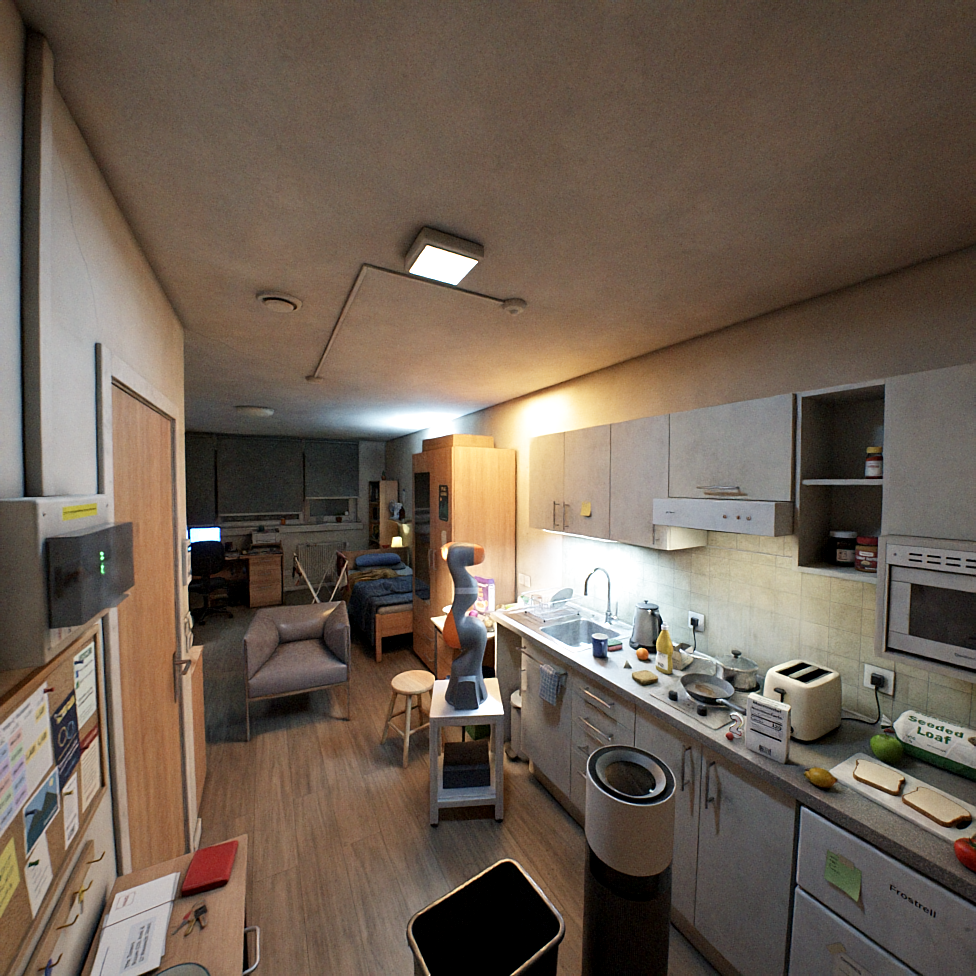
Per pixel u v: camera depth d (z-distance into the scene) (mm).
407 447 6149
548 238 1200
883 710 1377
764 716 1231
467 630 2122
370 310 1712
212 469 5931
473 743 2319
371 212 1084
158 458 1455
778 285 1464
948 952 826
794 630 1628
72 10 589
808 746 1271
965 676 962
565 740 2041
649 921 994
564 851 1887
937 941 843
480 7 601
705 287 1490
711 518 1517
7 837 537
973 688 1186
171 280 1440
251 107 767
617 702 1732
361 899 1656
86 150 842
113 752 933
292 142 852
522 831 2002
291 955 1441
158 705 1379
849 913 987
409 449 6064
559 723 2083
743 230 1145
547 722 2174
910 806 997
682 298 1583
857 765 1143
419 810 2134
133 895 841
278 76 707
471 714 2030
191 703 1933
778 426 1407
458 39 648
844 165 894
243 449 6127
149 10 595
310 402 3688
